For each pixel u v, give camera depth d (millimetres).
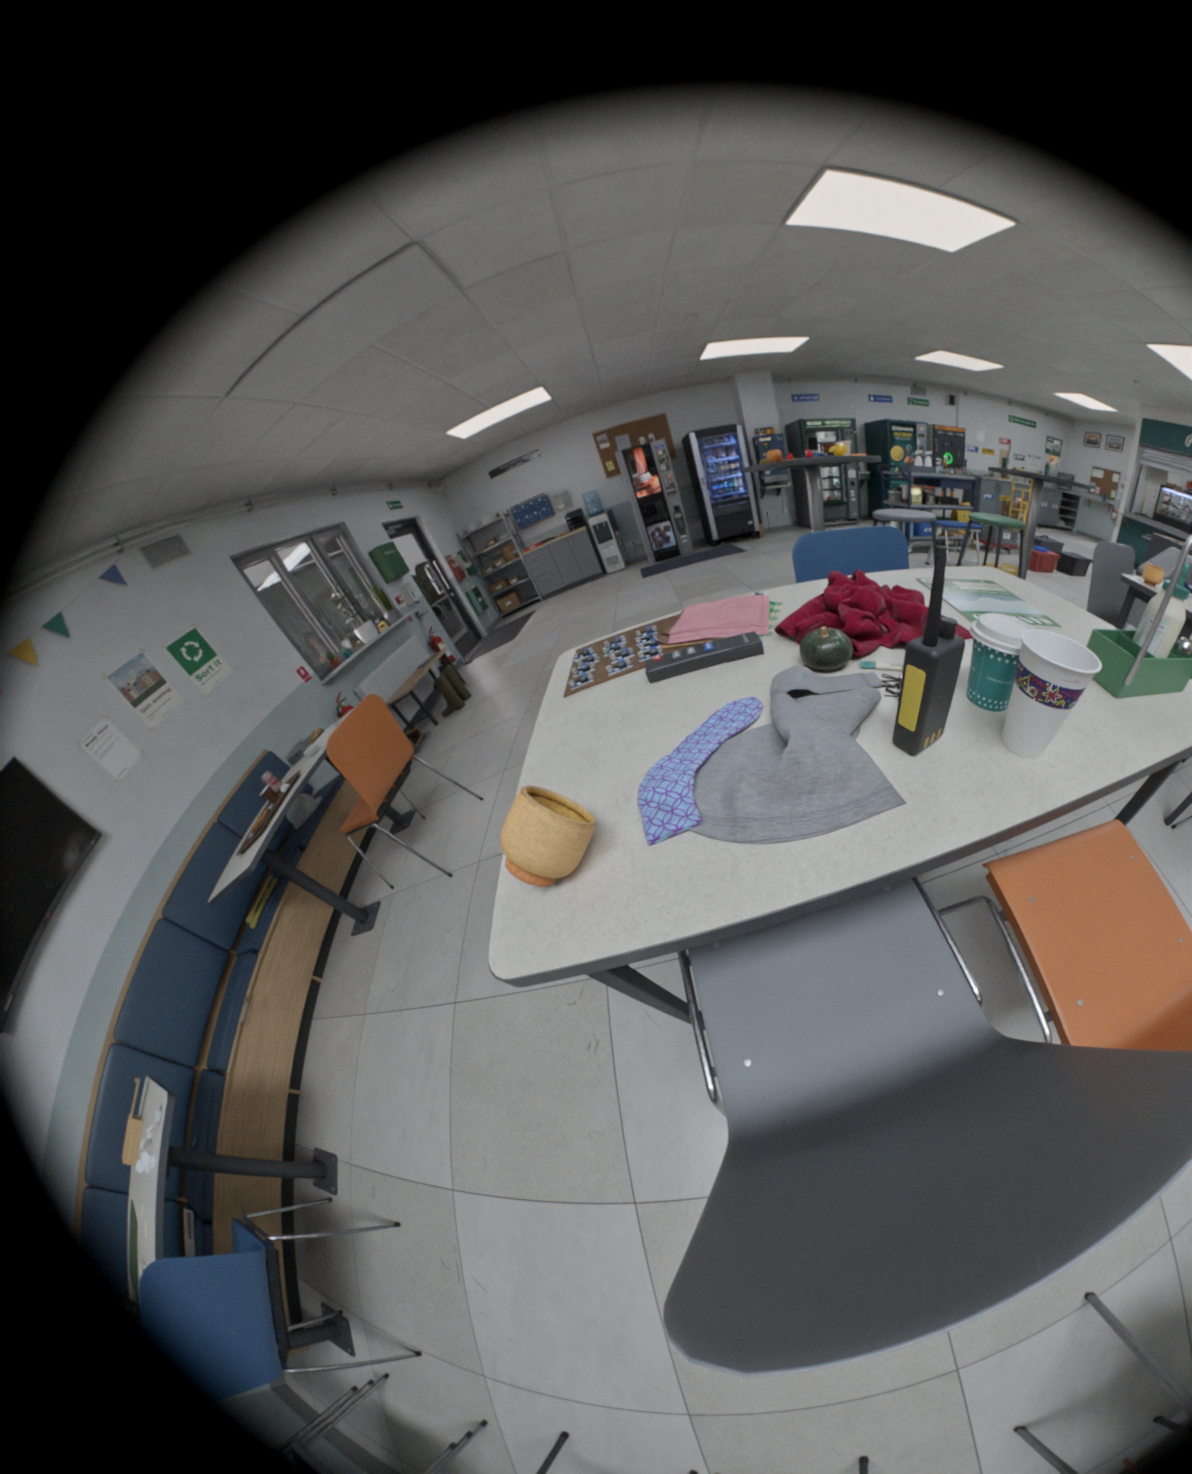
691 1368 336
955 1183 155
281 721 1398
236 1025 661
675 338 1573
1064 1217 79
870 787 318
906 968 486
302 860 1255
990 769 307
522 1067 891
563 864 294
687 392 3082
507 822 279
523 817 271
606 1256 547
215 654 836
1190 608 512
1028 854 534
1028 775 293
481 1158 721
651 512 4155
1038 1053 271
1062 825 992
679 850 323
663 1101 793
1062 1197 92
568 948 285
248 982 789
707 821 331
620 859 331
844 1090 399
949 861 282
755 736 376
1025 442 3491
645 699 498
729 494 4072
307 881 1084
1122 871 459
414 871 1528
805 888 277
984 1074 296
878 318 1246
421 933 1274
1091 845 505
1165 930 376
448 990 1087
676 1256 542
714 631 571
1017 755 310
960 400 3068
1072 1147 123
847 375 2939
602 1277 509
